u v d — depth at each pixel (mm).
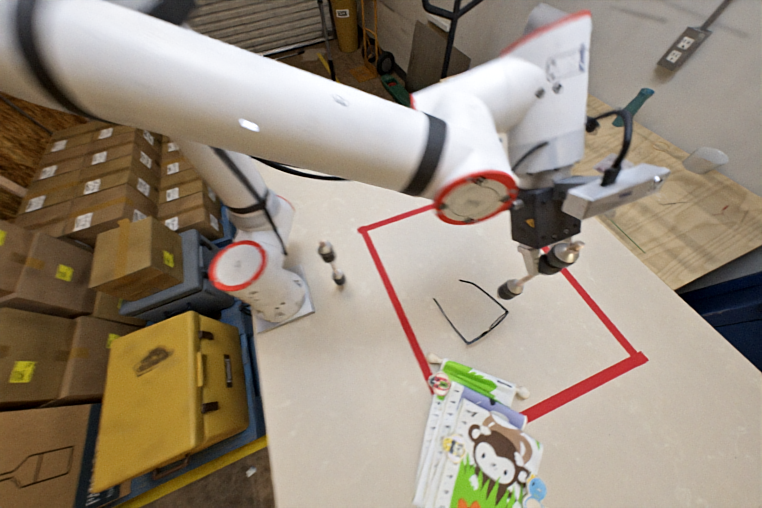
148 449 812
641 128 1042
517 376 550
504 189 217
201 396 921
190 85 156
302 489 477
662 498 442
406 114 198
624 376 538
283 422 533
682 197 855
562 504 446
